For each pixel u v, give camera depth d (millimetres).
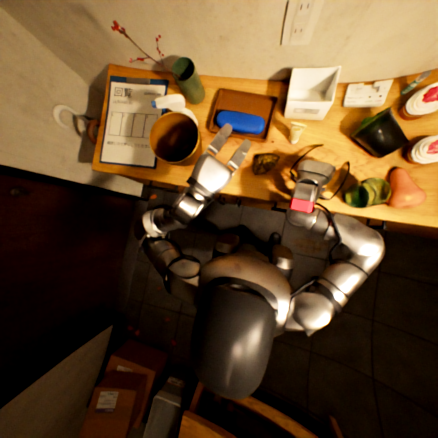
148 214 570
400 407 1408
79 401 1525
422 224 662
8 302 1046
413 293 1404
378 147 636
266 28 585
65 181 1010
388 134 616
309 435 1335
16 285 1044
